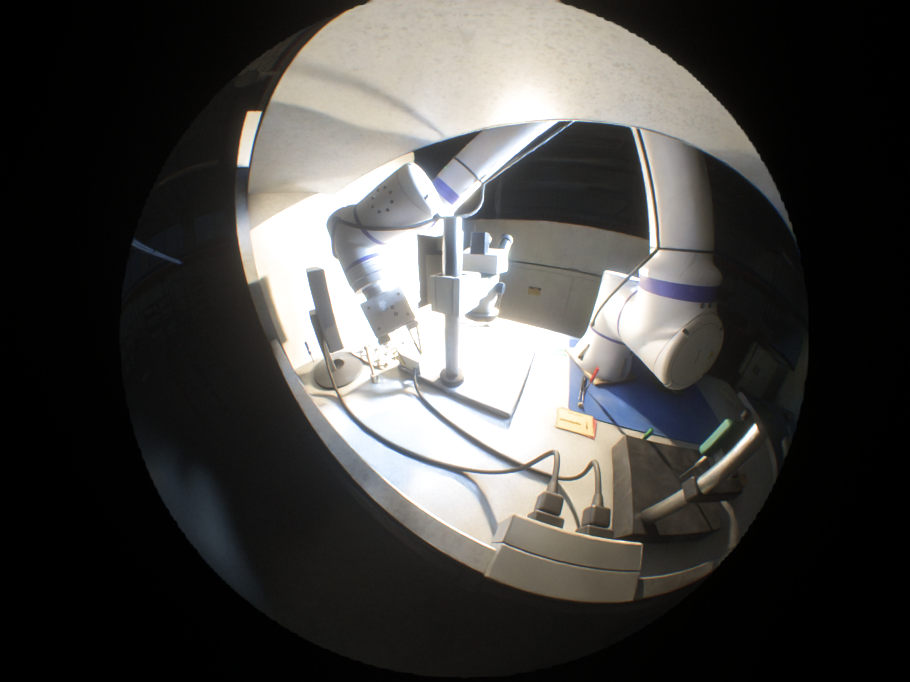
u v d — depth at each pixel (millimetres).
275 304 378
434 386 412
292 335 447
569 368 481
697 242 119
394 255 755
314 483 703
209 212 2252
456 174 282
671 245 155
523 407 362
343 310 607
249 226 196
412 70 60
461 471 240
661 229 162
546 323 1811
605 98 60
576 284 1501
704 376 372
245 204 168
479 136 240
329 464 719
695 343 154
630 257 1157
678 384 190
